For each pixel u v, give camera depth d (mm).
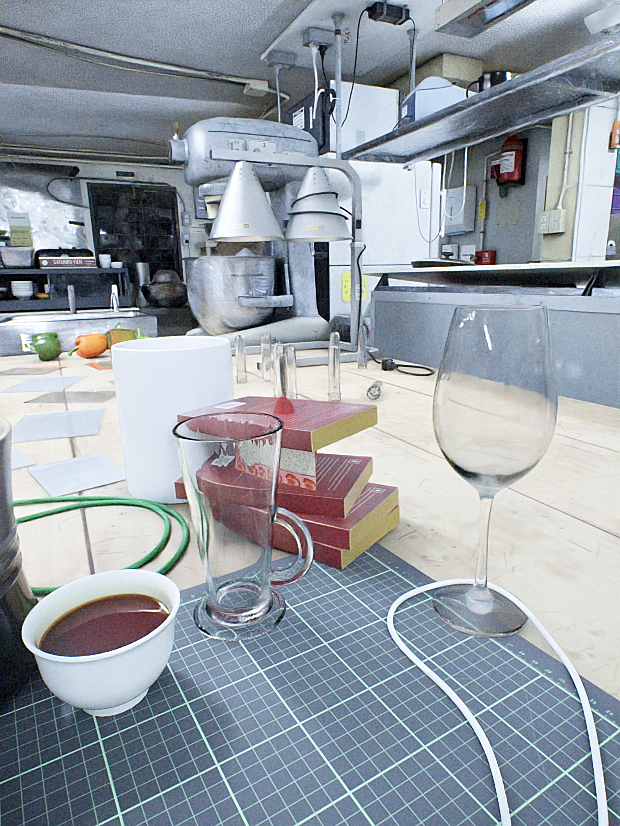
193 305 1888
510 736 294
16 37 2182
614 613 403
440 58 2462
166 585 345
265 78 2717
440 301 1664
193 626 394
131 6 1976
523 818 250
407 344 1853
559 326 1288
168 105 3106
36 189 4296
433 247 2623
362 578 451
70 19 2064
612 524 544
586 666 350
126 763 283
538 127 3681
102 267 4203
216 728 304
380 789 266
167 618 308
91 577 353
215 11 2026
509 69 2667
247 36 2241
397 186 2463
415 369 1458
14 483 691
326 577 454
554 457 744
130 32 2182
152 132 3666
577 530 533
